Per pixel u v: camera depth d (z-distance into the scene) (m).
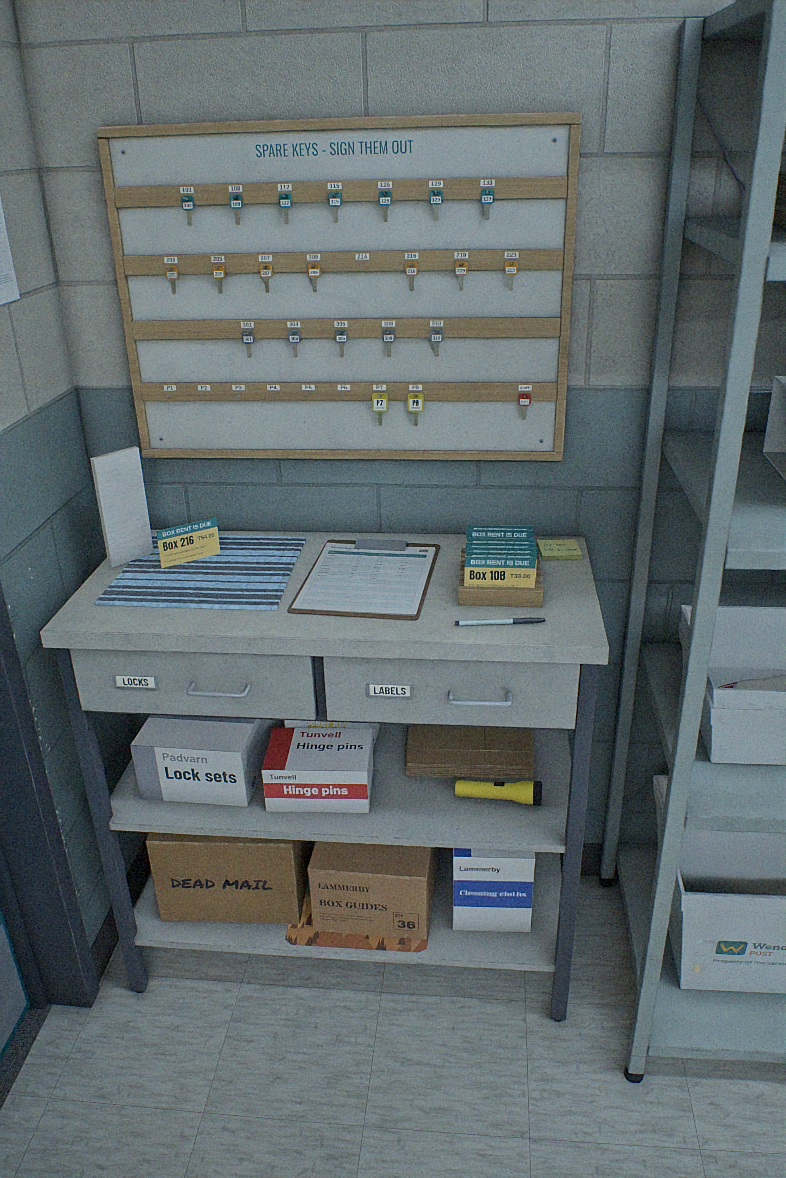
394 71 1.522
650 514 1.788
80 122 1.604
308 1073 1.785
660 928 1.567
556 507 1.838
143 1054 1.829
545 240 1.604
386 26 1.494
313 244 1.644
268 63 1.535
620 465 1.787
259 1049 1.835
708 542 1.249
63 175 1.646
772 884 2.012
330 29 1.503
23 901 1.806
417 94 1.535
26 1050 1.839
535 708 1.528
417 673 1.520
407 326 1.683
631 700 1.978
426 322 1.677
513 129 1.530
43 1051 1.837
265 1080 1.773
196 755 1.750
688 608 1.743
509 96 1.522
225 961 2.038
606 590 1.908
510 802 1.784
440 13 1.478
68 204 1.668
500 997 1.935
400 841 1.705
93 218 1.675
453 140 1.547
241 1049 1.836
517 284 1.641
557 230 1.594
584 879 2.238
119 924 1.871
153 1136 1.673
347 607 1.588
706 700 1.532
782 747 1.537
